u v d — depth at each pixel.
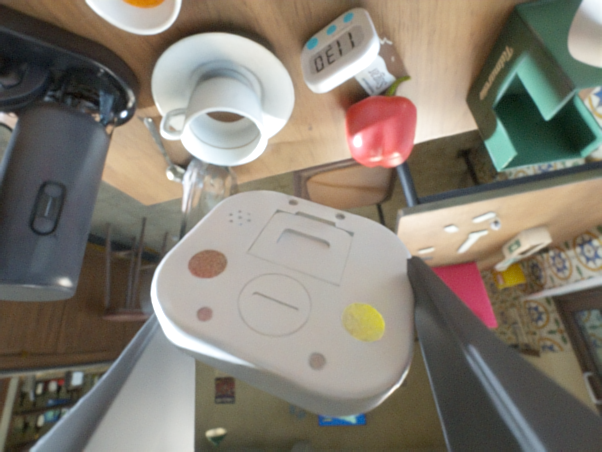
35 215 0.173
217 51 0.238
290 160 0.416
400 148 0.284
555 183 0.584
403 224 0.708
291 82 0.269
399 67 0.277
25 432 3.248
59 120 0.199
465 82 0.305
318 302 0.065
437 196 0.695
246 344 0.055
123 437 0.053
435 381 0.064
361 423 4.537
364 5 0.224
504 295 1.735
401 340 0.059
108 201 1.887
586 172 0.572
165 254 3.024
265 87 0.282
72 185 0.194
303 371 0.052
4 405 3.114
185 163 0.399
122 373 0.058
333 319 0.062
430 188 2.130
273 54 0.258
